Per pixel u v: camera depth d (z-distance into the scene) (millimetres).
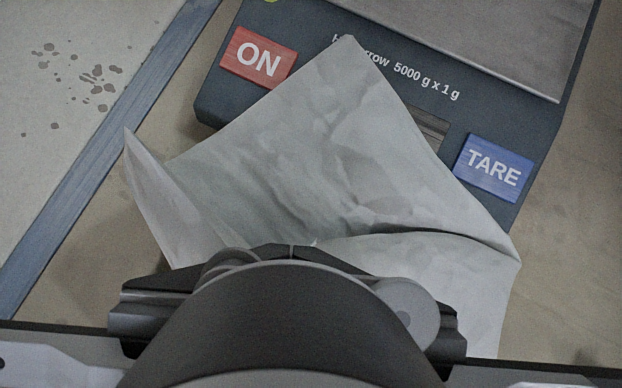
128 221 327
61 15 372
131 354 103
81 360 90
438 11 312
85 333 105
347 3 308
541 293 334
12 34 364
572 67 318
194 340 55
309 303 64
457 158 305
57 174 333
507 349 320
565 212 353
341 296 72
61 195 330
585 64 395
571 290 336
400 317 94
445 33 307
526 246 343
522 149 305
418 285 93
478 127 307
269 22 317
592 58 397
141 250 322
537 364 110
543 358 320
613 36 405
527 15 316
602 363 322
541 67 305
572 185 361
